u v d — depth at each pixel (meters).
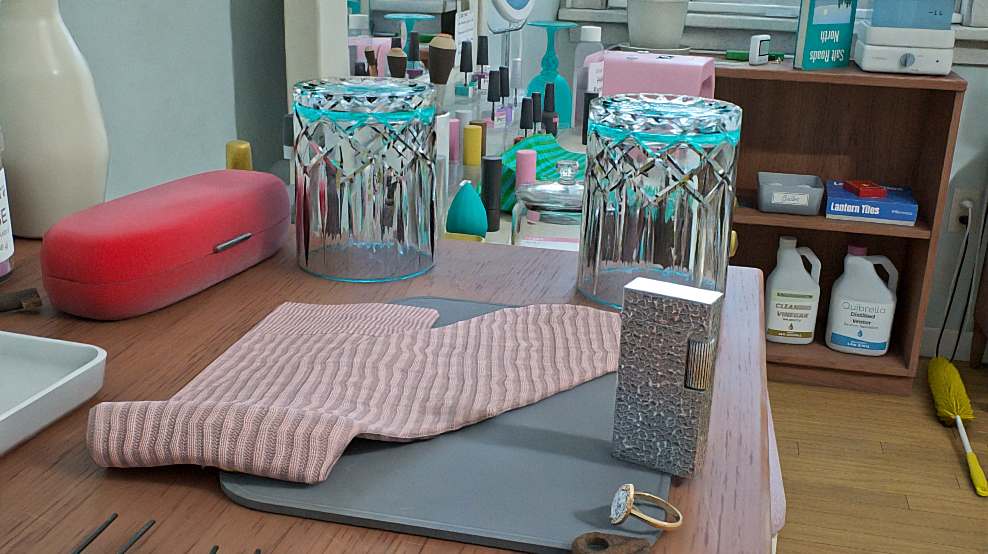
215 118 0.966
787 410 2.428
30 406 0.369
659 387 0.354
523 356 0.446
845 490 2.084
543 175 1.252
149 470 0.360
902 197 2.467
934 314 2.736
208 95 0.949
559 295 0.545
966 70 2.536
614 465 0.366
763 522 0.341
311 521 0.332
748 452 0.386
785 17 2.608
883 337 2.529
